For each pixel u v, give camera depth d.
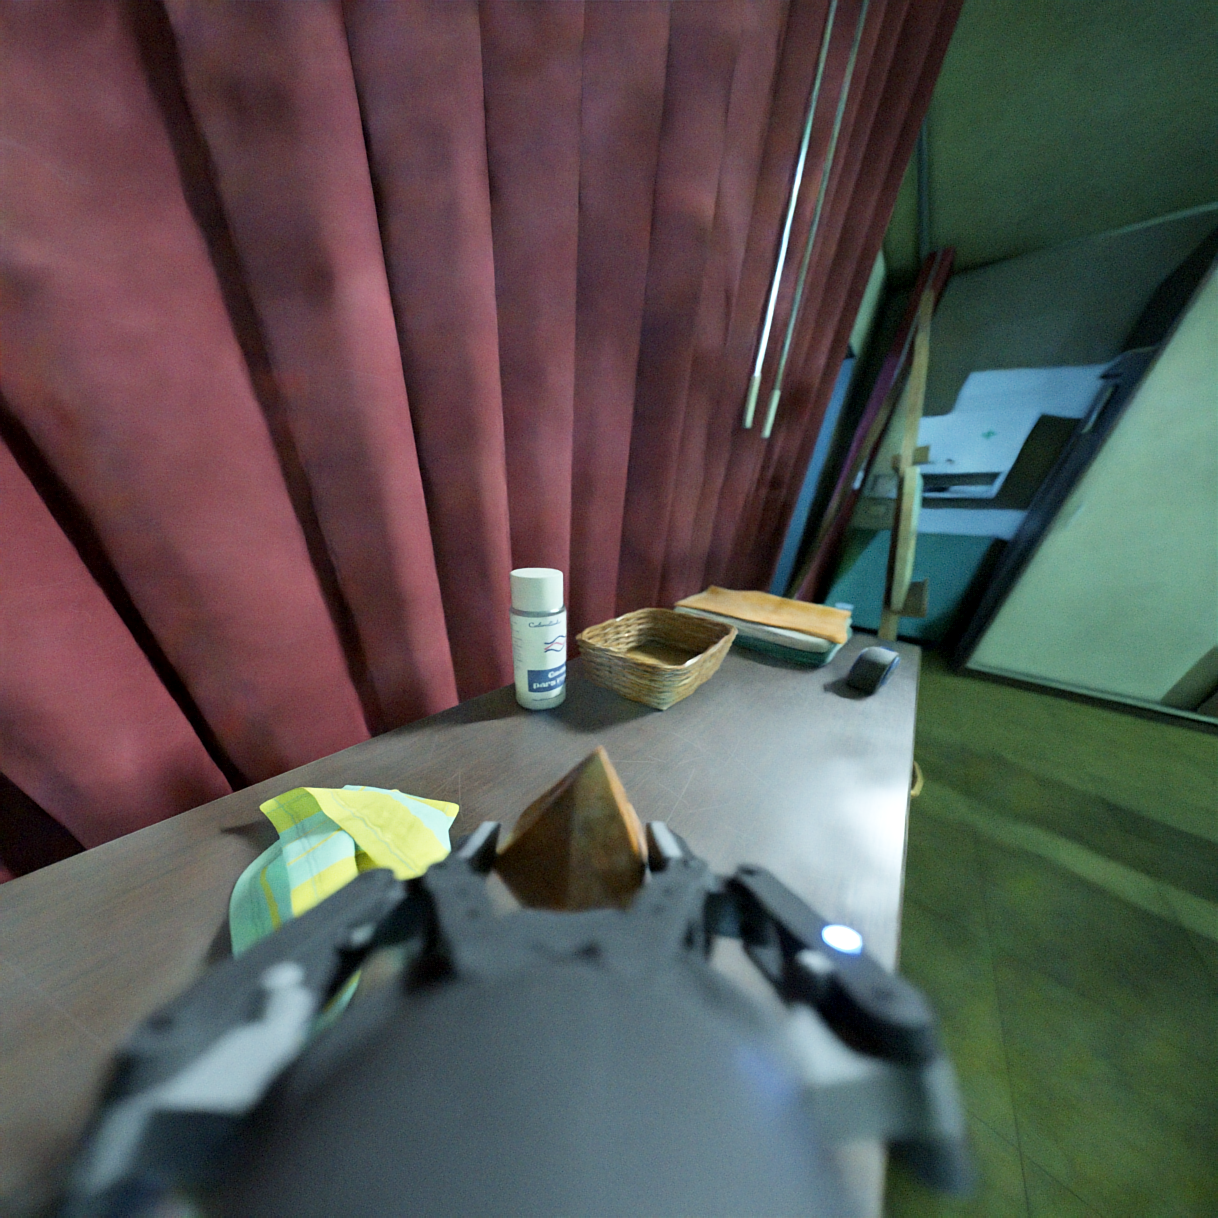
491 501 0.419
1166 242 1.403
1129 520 1.325
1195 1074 0.508
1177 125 1.078
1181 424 1.199
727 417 0.784
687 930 0.089
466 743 0.327
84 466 0.241
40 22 0.176
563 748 0.325
